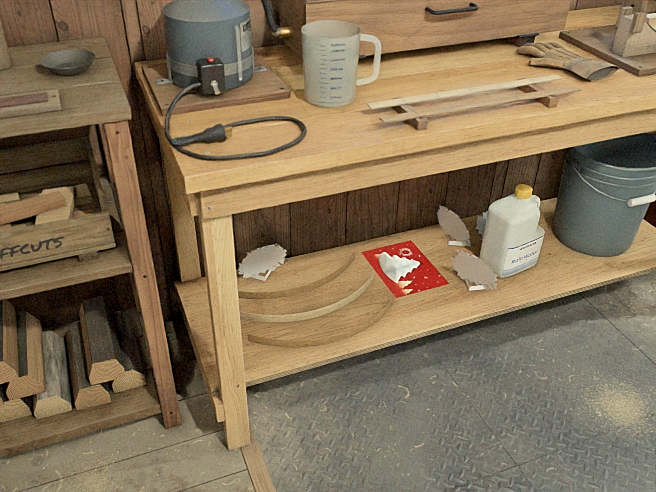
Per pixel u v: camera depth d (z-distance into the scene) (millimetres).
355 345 1731
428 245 2101
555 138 1479
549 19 1669
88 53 1374
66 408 1655
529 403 1837
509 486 1623
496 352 1997
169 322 2081
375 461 1675
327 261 2024
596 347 2021
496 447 1716
